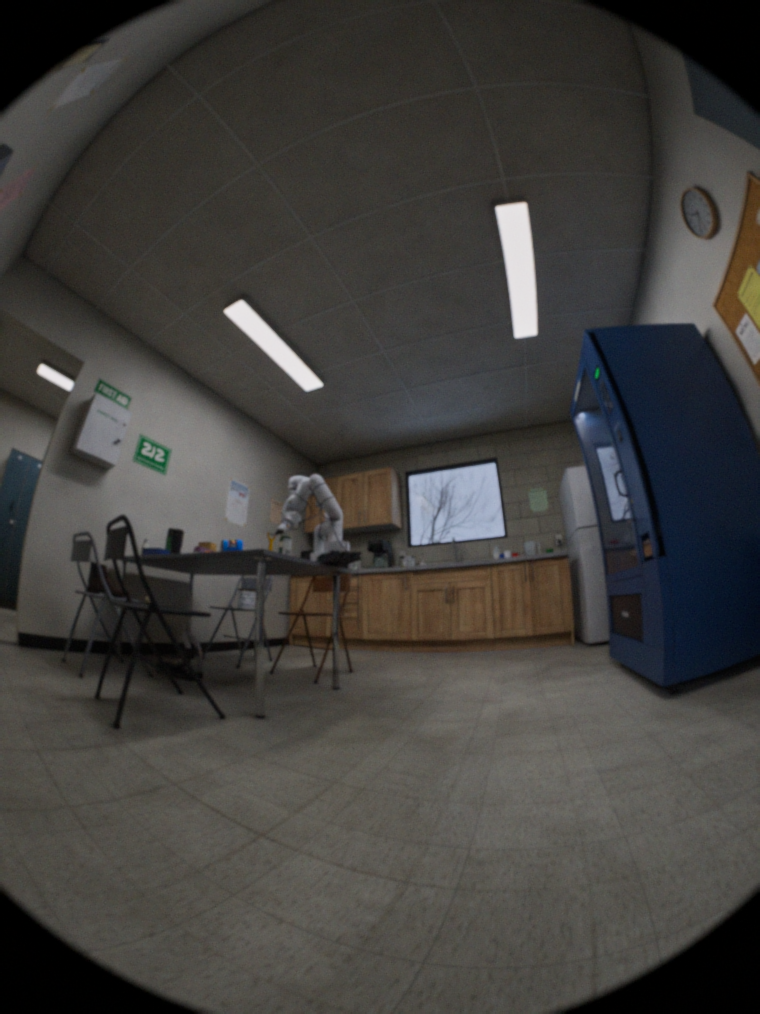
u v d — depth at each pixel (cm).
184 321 210.3
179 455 261.4
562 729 86.3
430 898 23.9
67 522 157.3
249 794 54.8
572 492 270.9
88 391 175.0
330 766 76.0
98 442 174.4
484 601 292.7
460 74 54.6
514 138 87.6
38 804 17.8
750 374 81.2
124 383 206.5
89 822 22.9
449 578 311.8
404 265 182.5
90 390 176.6
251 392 312.8
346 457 468.5
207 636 260.2
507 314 218.7
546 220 135.8
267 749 83.5
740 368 88.0
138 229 122.2
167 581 233.0
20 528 218.9
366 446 437.2
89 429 167.2
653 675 93.8
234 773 64.0
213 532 290.7
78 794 29.2
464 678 188.4
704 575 88.0
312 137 93.7
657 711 74.0
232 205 127.4
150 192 100.6
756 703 41.0
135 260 144.0
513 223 138.3
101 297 162.3
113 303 172.2
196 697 125.4
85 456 169.9
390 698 152.6
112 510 194.0
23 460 226.8
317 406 344.6
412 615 314.7
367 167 114.7
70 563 155.3
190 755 68.2
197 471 280.3
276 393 318.0
